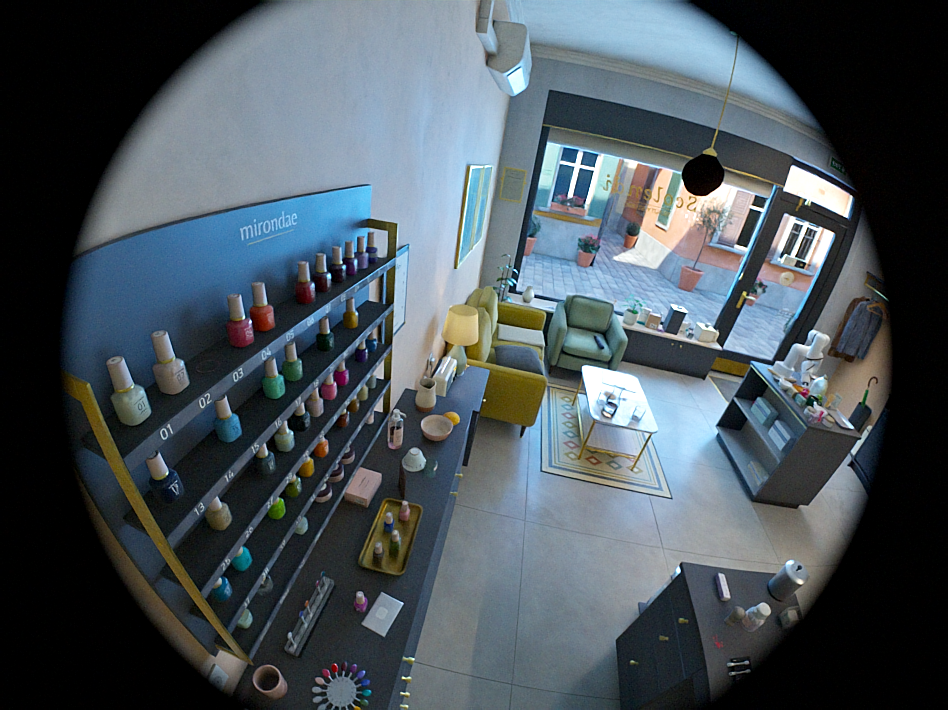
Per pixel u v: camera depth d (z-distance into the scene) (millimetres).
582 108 3271
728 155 3217
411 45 915
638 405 2740
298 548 770
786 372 2679
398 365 1553
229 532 514
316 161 657
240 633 594
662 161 3434
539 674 1477
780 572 1129
